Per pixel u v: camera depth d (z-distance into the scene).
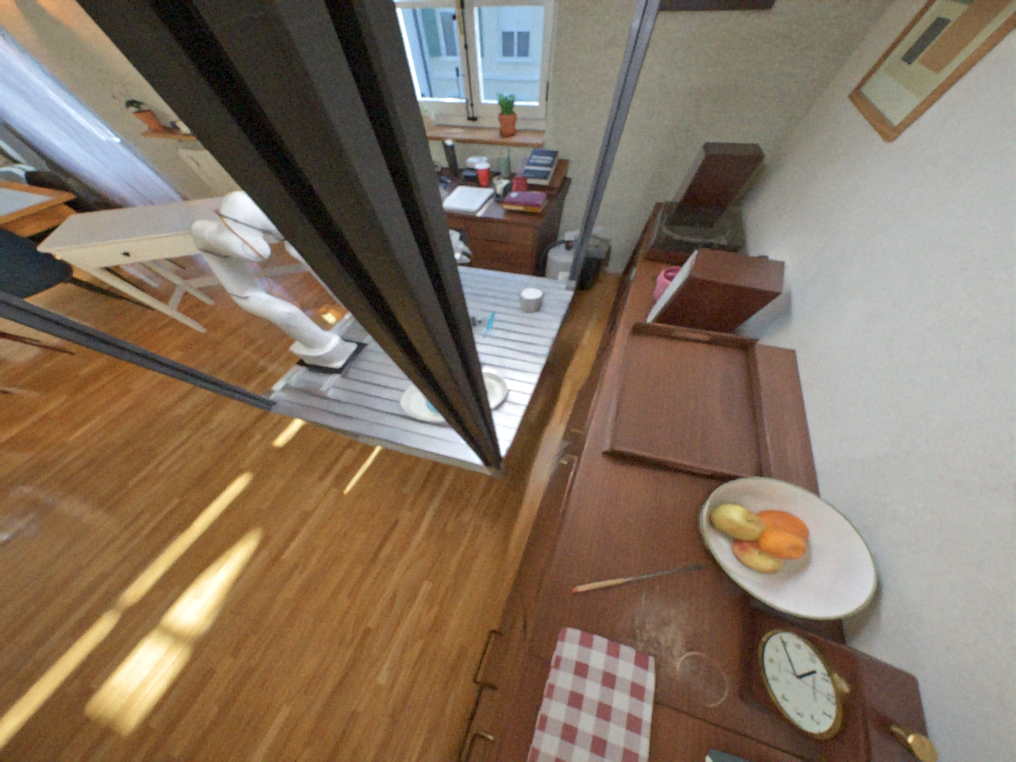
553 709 0.421
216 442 1.568
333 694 1.010
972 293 0.474
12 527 1.350
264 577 1.211
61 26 1.726
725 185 1.351
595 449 0.650
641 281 1.248
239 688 1.024
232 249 0.581
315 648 1.080
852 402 0.594
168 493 1.420
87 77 1.978
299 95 0.052
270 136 0.067
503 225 1.530
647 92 1.326
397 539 1.278
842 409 0.609
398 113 0.069
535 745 0.402
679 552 0.534
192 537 1.305
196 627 1.124
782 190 1.206
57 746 0.958
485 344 1.018
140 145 2.404
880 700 0.314
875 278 0.650
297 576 1.210
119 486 1.446
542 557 0.645
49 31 1.770
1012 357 0.404
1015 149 0.491
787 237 1.042
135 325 2.117
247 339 2.005
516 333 1.034
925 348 0.508
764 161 1.441
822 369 0.693
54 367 1.906
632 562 0.527
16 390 1.806
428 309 0.116
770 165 1.414
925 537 0.420
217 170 2.283
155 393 1.765
